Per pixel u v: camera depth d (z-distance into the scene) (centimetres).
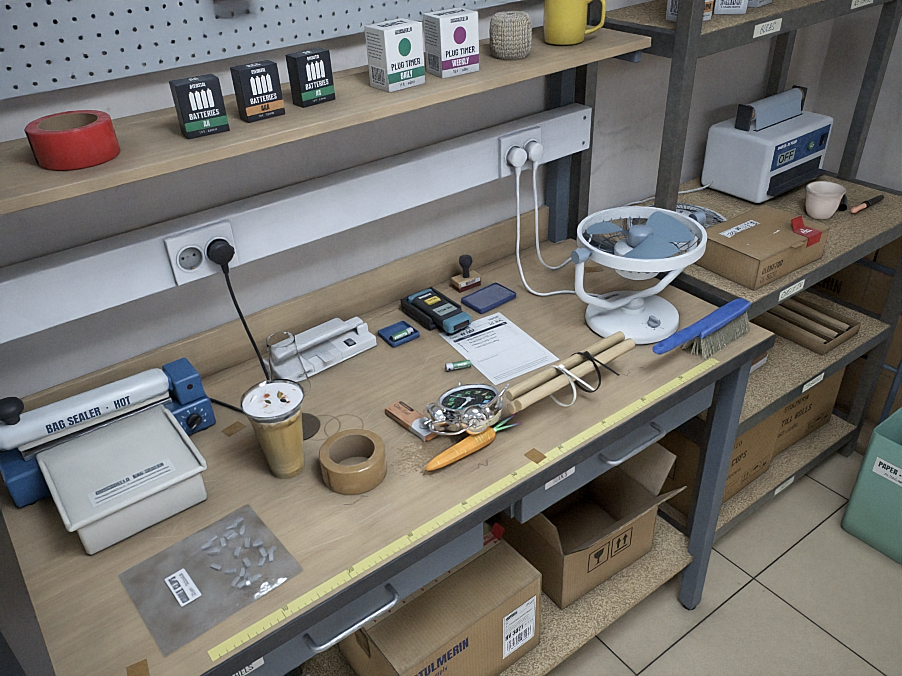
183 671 94.0
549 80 169.9
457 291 168.5
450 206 168.3
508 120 167.7
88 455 117.1
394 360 147.3
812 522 220.1
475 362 145.3
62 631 99.7
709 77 203.3
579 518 197.9
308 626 101.4
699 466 185.0
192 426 128.1
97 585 105.5
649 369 141.1
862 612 195.1
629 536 178.6
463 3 143.8
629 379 138.8
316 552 108.4
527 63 134.5
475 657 153.1
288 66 116.4
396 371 144.2
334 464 116.4
